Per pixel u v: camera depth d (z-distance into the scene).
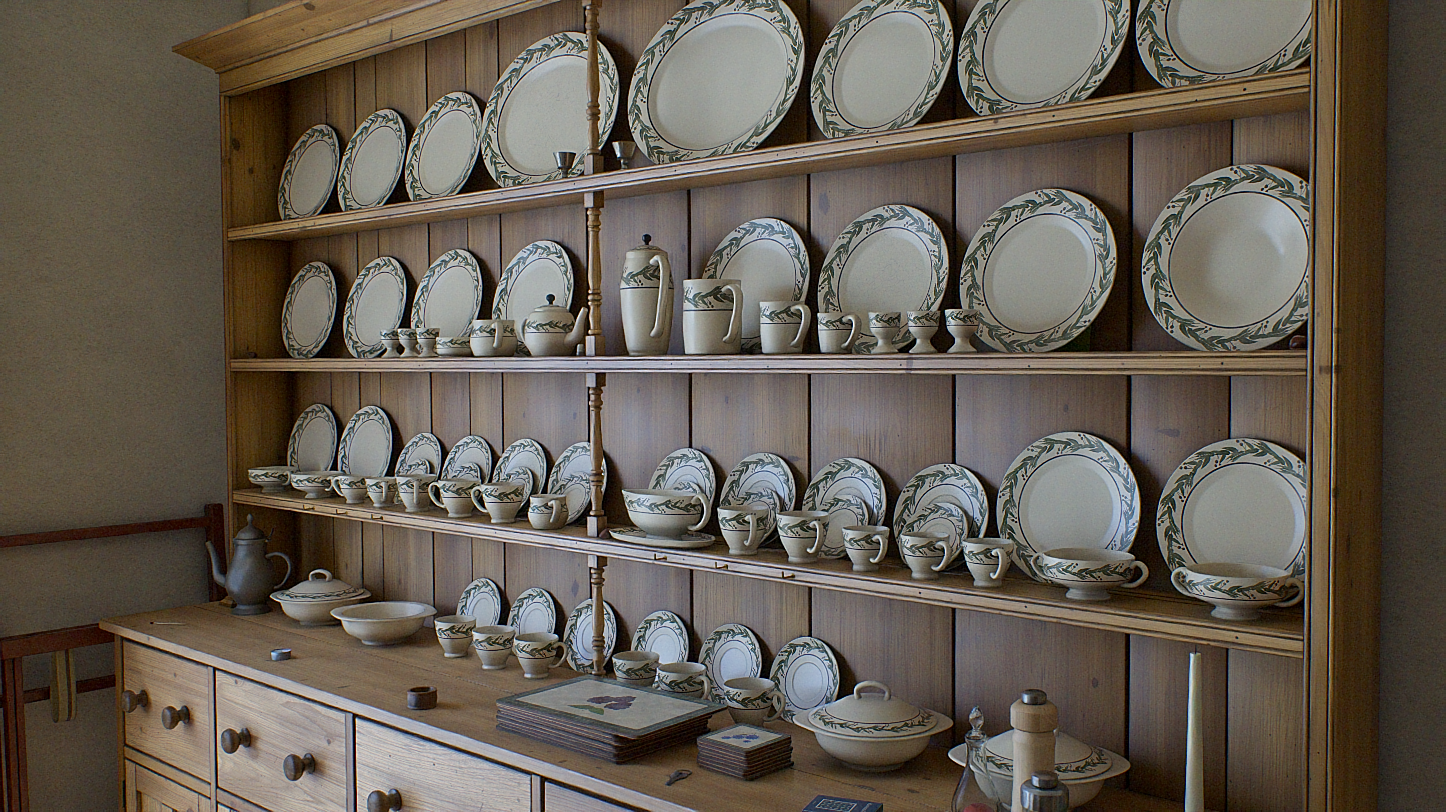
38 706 3.128
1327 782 1.465
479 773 2.111
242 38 2.981
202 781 2.782
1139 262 1.773
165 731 2.897
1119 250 1.792
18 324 3.076
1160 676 1.771
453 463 2.831
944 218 1.981
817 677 2.164
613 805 1.894
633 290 2.257
